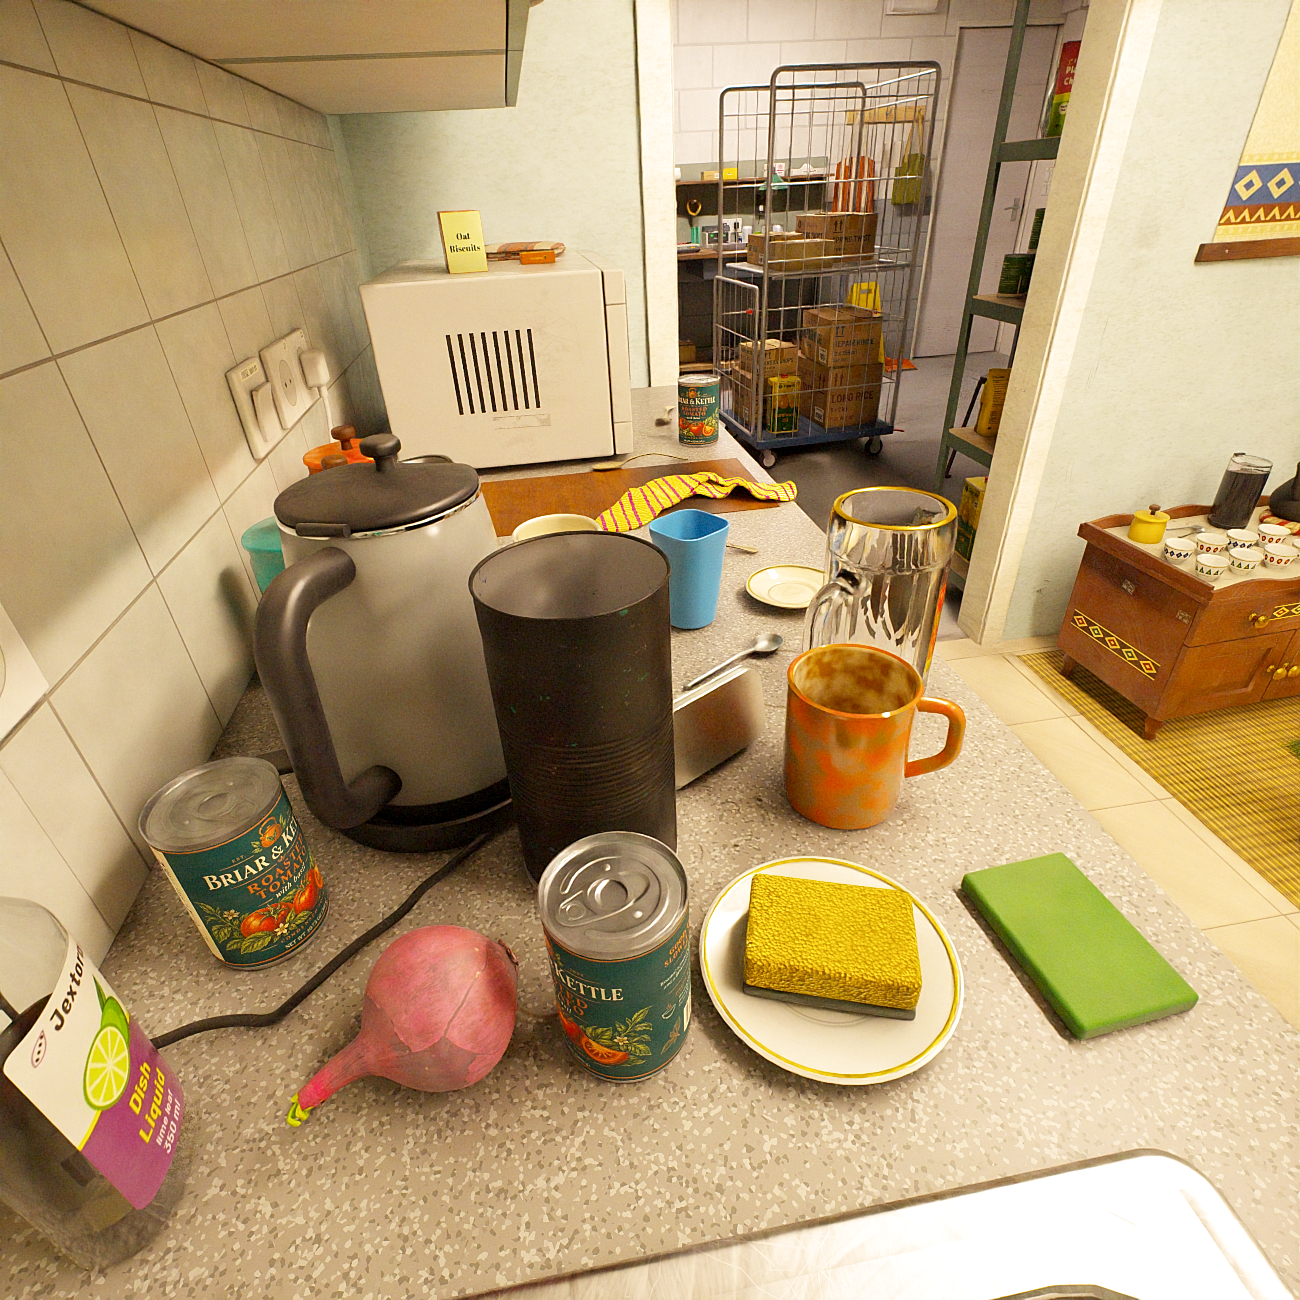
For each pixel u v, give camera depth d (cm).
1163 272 180.4
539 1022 37.9
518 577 41.0
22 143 44.2
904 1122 33.1
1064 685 212.1
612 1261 29.3
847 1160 31.9
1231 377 198.4
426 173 146.5
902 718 43.3
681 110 483.6
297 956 41.9
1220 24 154.6
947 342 597.4
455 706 44.8
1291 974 134.8
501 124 144.2
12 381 40.7
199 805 38.3
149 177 59.6
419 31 67.0
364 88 98.2
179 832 36.8
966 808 49.2
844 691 51.1
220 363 68.9
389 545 39.7
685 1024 35.4
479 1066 32.7
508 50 78.9
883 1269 28.5
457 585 42.5
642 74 142.5
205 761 56.7
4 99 43.1
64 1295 29.2
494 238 154.2
